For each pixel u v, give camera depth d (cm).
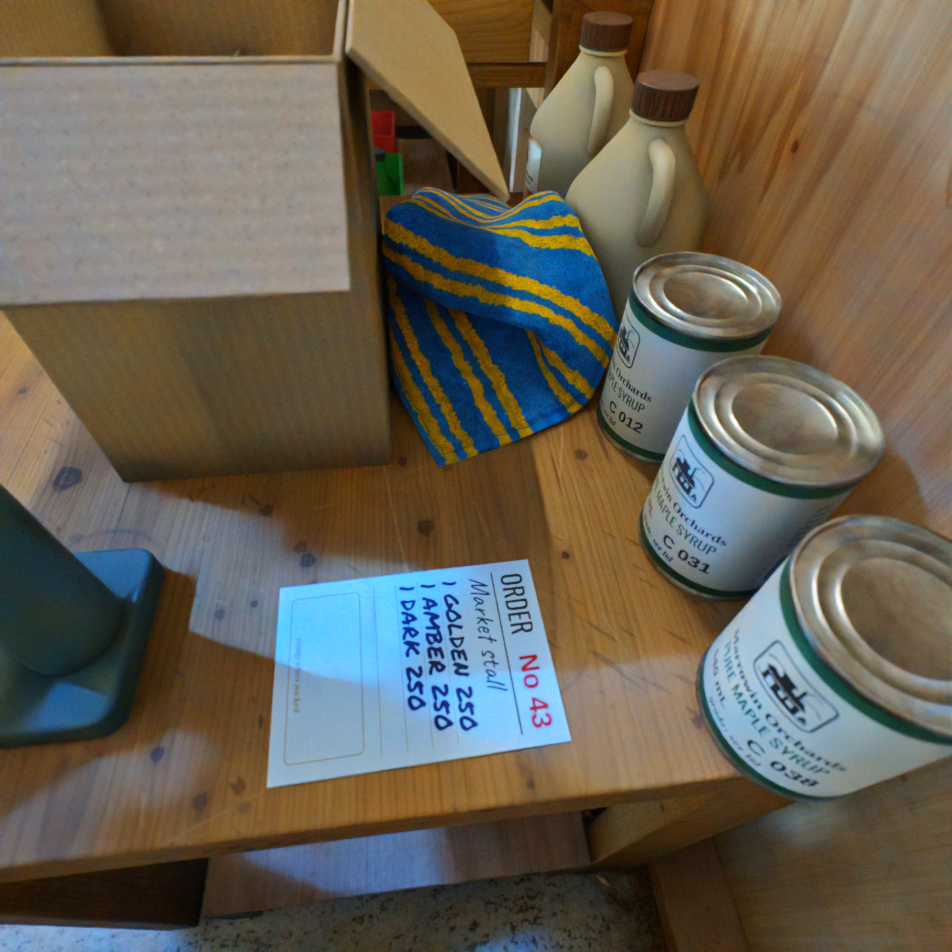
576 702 30.0
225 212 20.5
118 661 28.6
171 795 26.9
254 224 20.5
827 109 33.9
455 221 43.6
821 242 35.1
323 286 20.5
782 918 61.9
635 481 39.5
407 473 39.5
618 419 39.9
